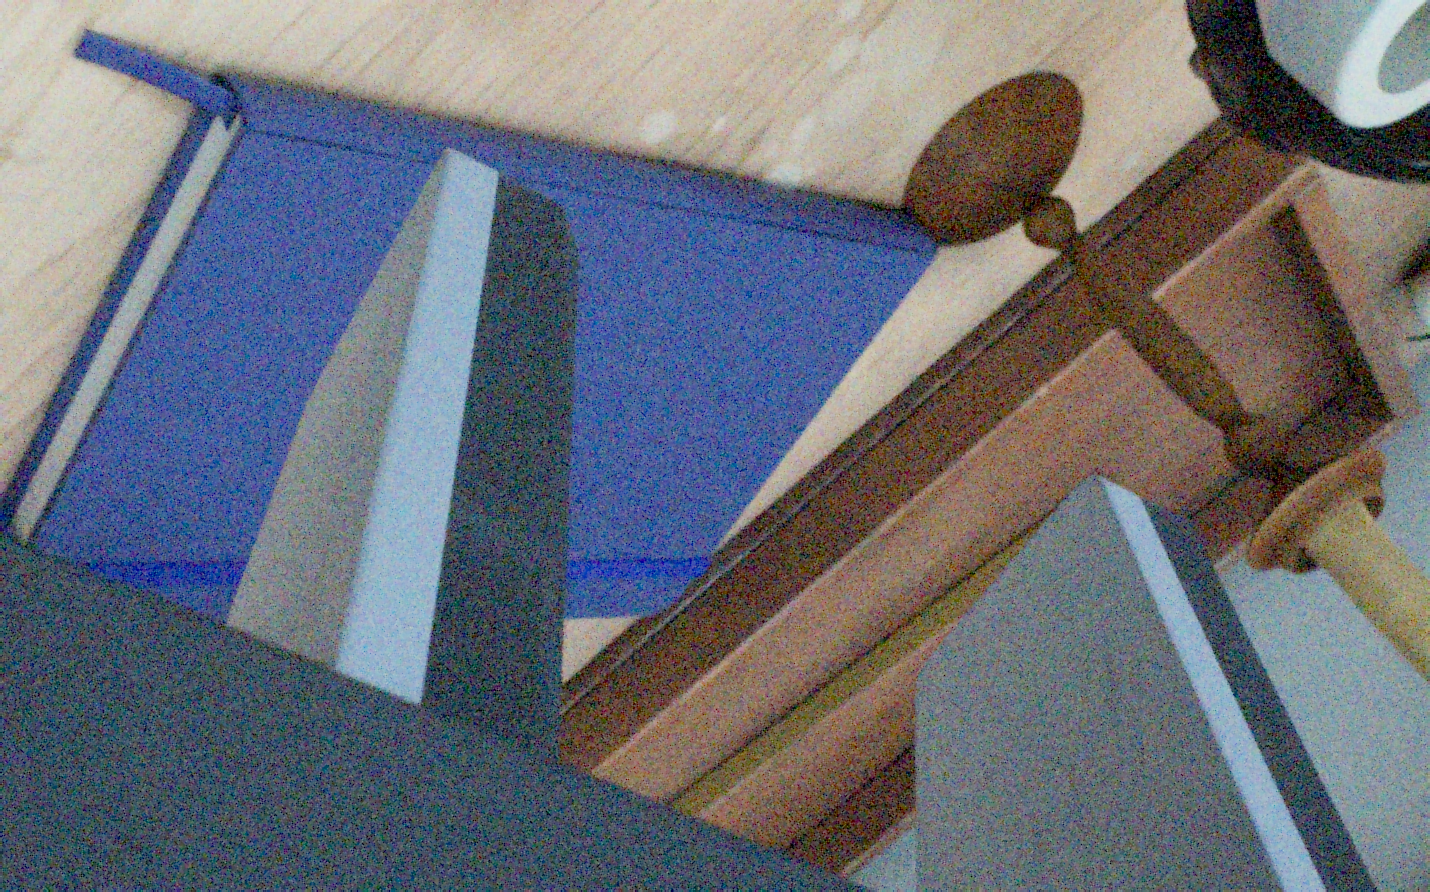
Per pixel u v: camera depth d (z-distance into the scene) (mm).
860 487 579
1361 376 719
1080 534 114
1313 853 88
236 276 377
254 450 418
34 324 383
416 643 64
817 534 581
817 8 437
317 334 402
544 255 97
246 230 370
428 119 391
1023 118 498
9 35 332
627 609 556
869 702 694
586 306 443
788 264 473
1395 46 350
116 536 415
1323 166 621
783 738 688
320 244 383
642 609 560
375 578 66
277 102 360
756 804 740
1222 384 467
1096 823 99
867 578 647
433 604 67
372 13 371
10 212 360
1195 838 91
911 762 778
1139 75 526
